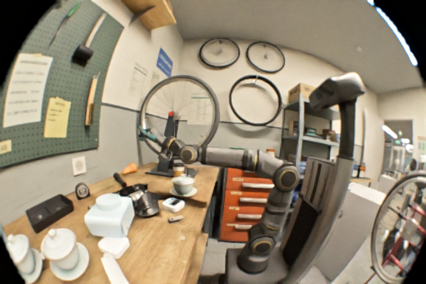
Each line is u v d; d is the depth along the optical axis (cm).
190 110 151.8
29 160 12.6
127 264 17.7
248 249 43.7
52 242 6.9
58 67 15.4
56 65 13.7
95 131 49.8
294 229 45.2
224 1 61.5
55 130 24.9
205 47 134.0
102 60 38.8
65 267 6.4
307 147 143.2
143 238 27.1
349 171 18.6
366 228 40.1
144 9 38.2
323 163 34.5
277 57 126.1
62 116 27.3
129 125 81.2
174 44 114.9
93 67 35.3
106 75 46.4
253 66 133.3
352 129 17.7
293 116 139.1
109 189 50.1
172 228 33.6
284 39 106.0
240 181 112.9
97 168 55.5
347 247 51.2
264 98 139.8
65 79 22.2
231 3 63.6
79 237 18.0
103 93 50.7
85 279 8.7
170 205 42.7
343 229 61.9
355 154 131.8
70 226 19.4
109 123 61.5
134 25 47.5
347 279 39.6
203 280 79.4
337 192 20.6
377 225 25.6
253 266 38.7
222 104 146.8
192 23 98.7
